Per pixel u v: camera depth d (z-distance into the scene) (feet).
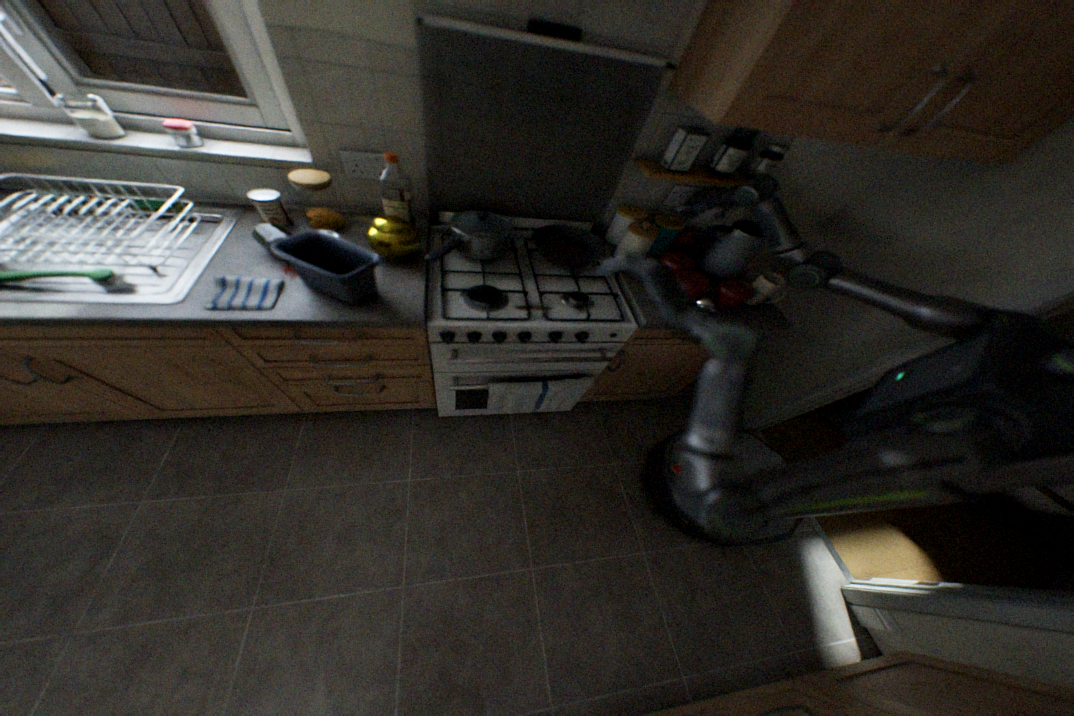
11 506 3.956
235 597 3.751
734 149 3.456
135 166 3.239
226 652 3.475
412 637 3.763
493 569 4.283
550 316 3.435
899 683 3.349
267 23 2.509
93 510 4.049
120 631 3.456
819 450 6.226
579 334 3.461
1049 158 3.057
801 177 4.185
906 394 2.515
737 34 2.396
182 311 2.669
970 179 3.521
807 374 5.176
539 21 2.575
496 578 4.228
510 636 3.895
